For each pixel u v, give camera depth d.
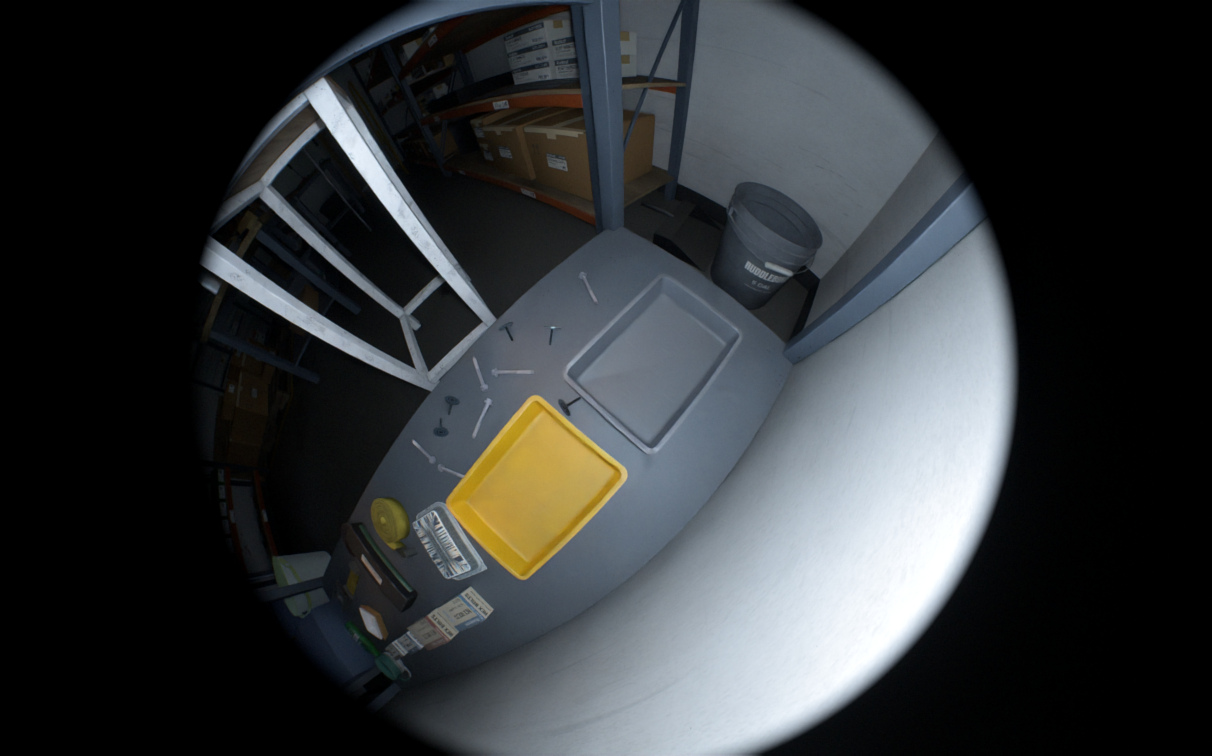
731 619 0.150
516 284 0.873
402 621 0.302
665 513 0.427
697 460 0.455
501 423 0.500
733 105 0.405
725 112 0.451
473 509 0.438
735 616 0.150
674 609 0.240
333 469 0.673
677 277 0.584
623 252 0.617
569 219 0.971
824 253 0.618
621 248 0.622
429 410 0.517
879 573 0.054
